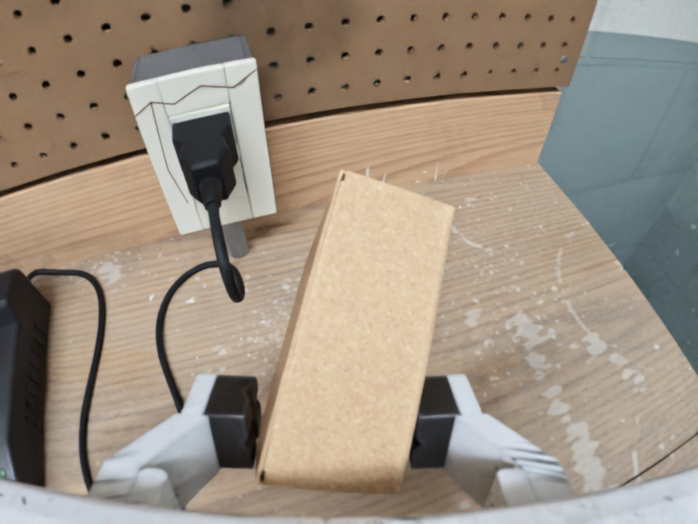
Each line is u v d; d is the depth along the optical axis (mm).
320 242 92
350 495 239
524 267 348
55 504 51
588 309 323
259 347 300
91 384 270
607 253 361
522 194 405
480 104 353
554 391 280
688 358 687
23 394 235
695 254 638
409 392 87
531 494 66
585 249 363
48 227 305
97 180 292
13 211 280
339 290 90
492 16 281
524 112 375
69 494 55
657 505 52
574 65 339
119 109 253
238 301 199
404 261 95
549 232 374
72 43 207
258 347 300
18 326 253
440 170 406
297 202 381
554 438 258
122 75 236
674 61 395
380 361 87
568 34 310
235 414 87
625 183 572
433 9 266
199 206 267
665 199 662
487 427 84
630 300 328
